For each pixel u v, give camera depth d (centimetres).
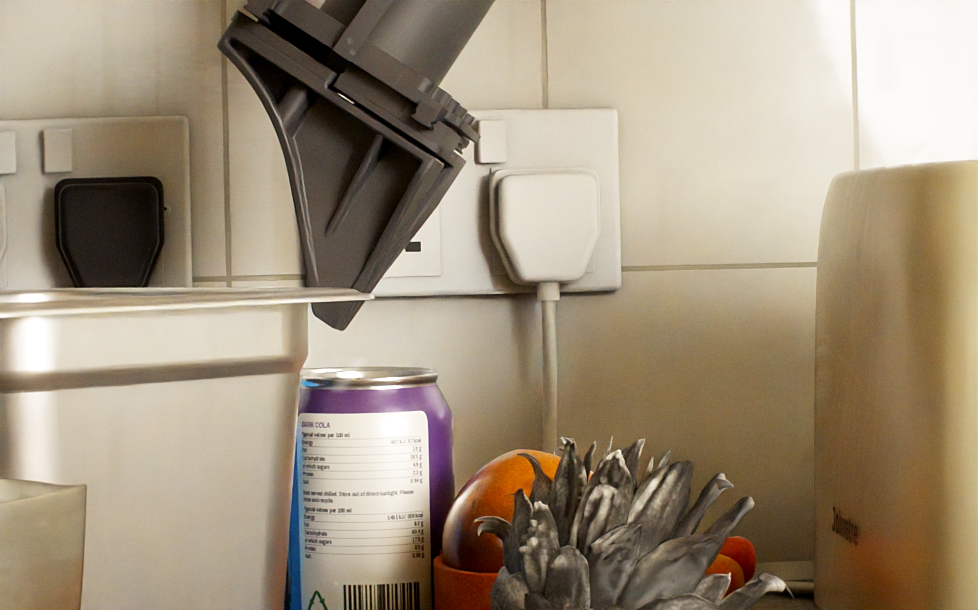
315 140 101.7
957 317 83.4
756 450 122.7
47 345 77.0
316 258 101.6
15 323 76.6
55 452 77.7
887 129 123.0
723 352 122.3
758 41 122.1
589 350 121.6
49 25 118.0
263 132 119.4
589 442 121.7
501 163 119.6
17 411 77.0
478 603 93.1
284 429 84.4
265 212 119.5
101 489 79.1
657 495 84.7
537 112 119.8
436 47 100.8
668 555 83.3
